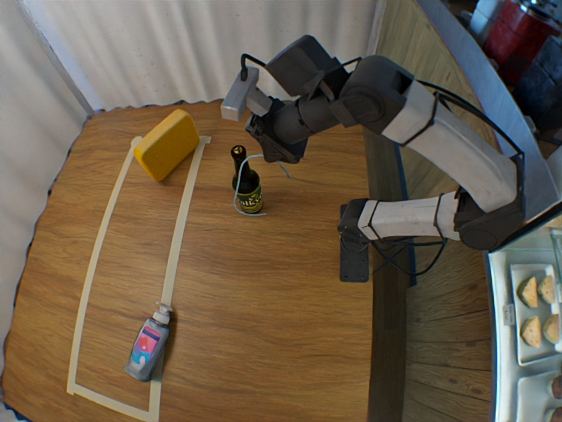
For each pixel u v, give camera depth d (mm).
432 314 1034
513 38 642
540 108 585
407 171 1529
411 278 1389
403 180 1623
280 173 747
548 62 501
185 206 713
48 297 599
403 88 276
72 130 839
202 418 480
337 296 598
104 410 473
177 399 499
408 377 1132
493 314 635
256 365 536
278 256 645
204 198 721
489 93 702
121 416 470
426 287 1135
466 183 282
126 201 728
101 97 851
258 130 367
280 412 487
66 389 487
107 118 900
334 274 621
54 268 639
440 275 1018
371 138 1851
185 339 562
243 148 502
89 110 886
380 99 249
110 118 898
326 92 300
